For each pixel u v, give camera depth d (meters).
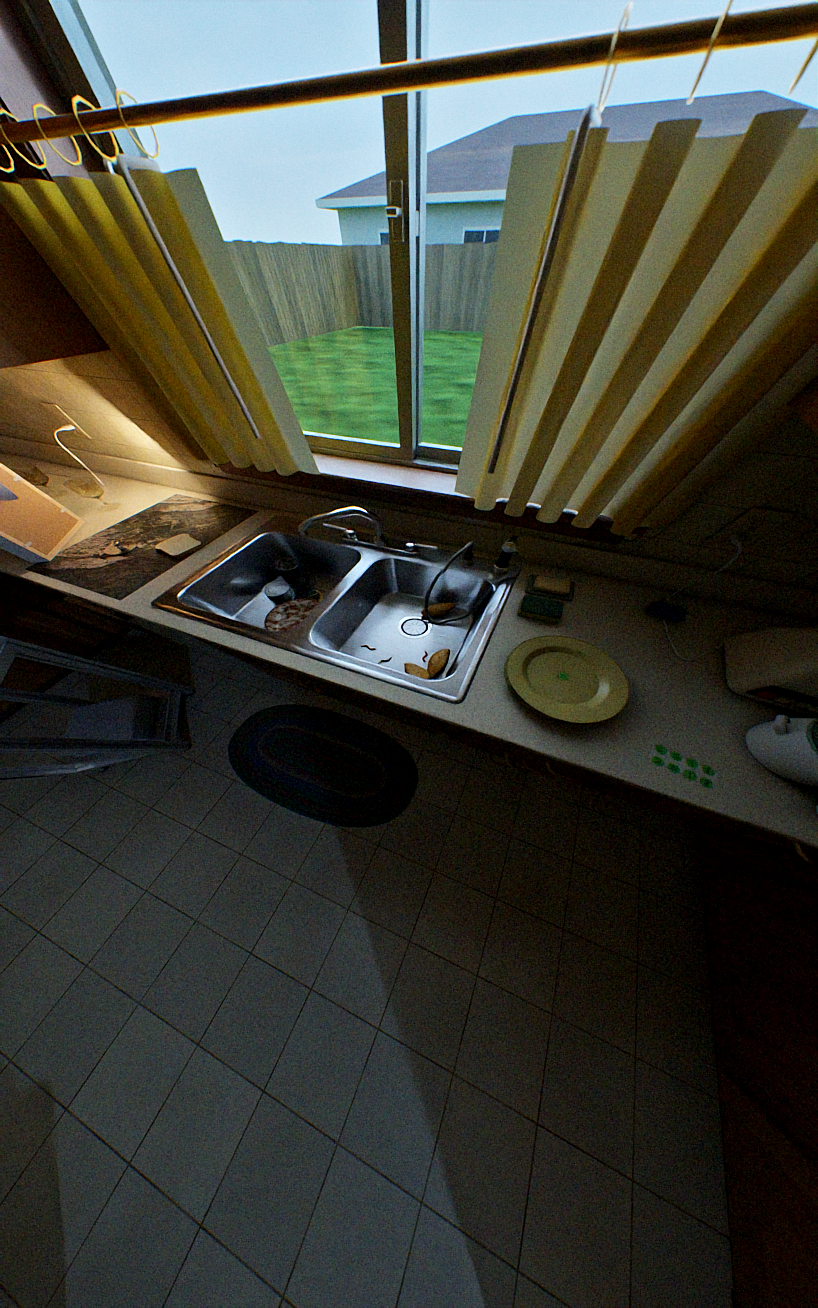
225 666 1.563
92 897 0.999
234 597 0.903
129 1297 0.614
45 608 1.287
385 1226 0.658
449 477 0.746
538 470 0.524
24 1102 0.756
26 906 0.985
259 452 0.715
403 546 0.838
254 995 0.865
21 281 0.498
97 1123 0.737
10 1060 0.796
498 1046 0.808
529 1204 0.673
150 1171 0.698
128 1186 0.687
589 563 0.754
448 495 0.695
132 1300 0.612
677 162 0.249
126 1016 0.841
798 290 0.316
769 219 0.288
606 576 0.775
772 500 0.505
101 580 0.778
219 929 0.950
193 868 1.045
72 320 0.562
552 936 0.938
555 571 0.796
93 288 0.495
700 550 0.632
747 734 0.516
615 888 1.009
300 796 1.179
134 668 1.557
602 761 0.496
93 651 1.589
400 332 0.543
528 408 0.497
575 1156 0.708
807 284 0.311
